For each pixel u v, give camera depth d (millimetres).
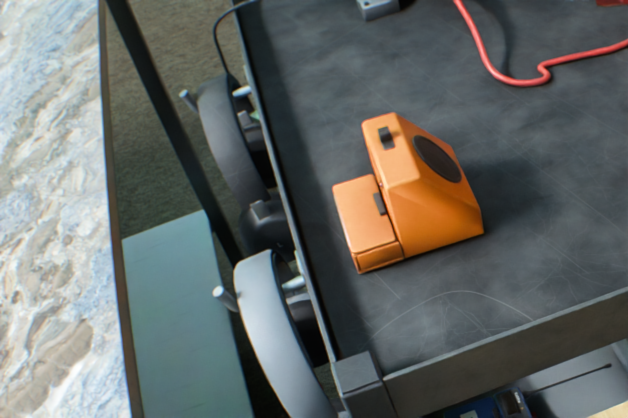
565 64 776
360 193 643
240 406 1312
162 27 2456
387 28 830
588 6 837
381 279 622
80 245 662
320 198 679
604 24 815
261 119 709
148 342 1400
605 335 602
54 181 716
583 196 666
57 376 579
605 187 671
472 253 634
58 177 719
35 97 804
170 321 1426
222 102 781
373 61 795
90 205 692
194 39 2395
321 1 872
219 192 1961
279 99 767
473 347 550
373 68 788
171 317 1432
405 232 608
